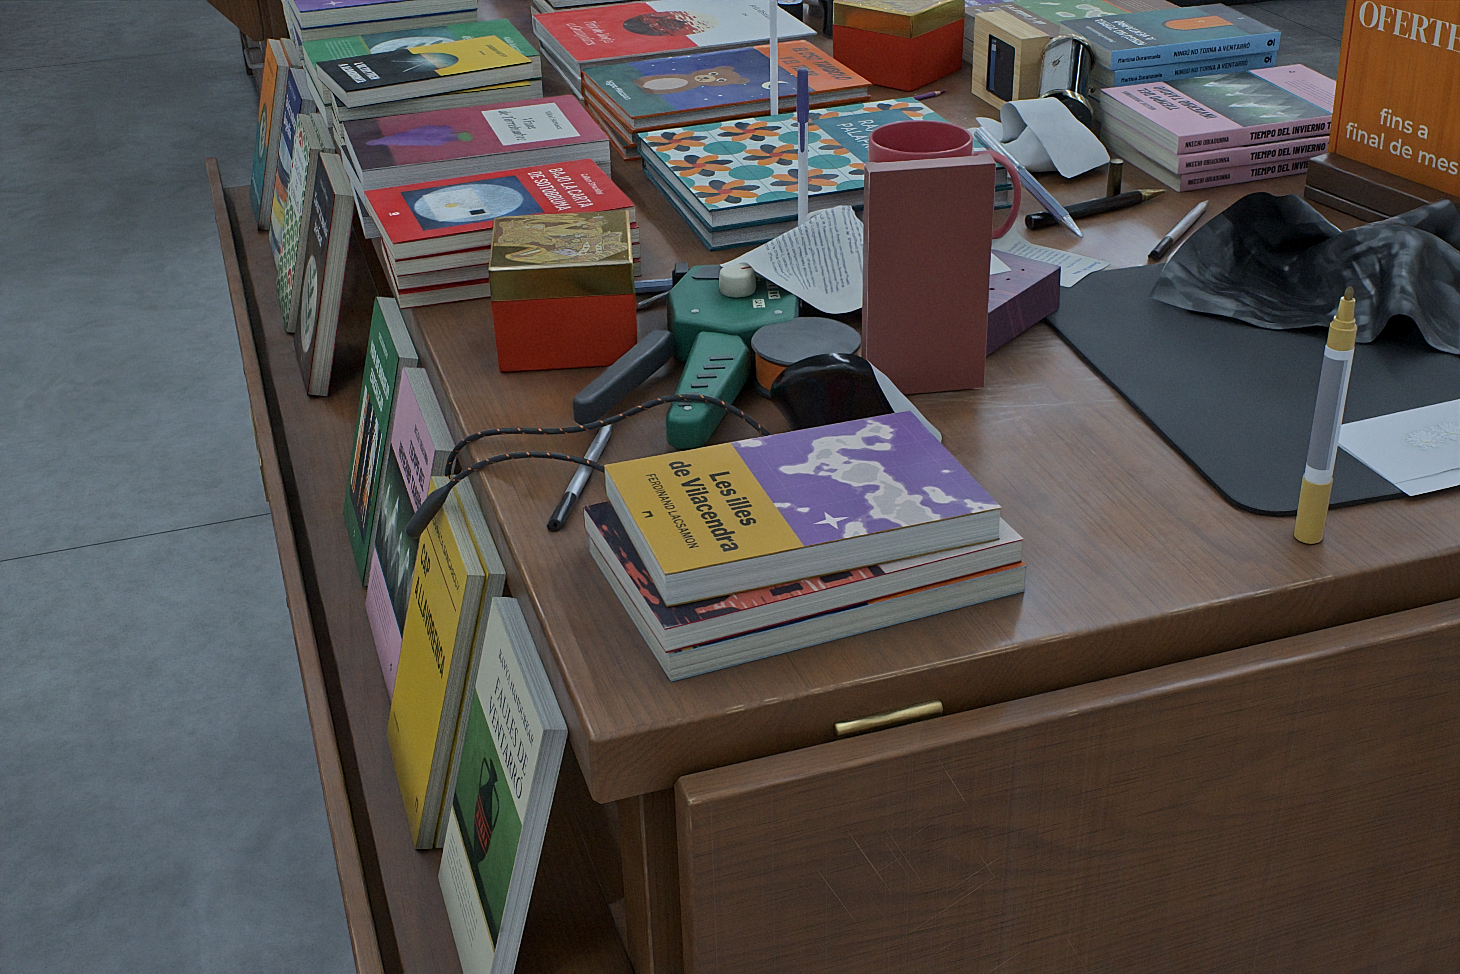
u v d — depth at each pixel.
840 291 1.265
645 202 1.502
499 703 0.990
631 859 0.977
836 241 1.272
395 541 1.282
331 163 1.702
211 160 2.204
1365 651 0.957
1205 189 1.493
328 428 1.655
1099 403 1.151
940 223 1.109
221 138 4.465
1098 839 0.962
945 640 0.919
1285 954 1.066
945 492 0.946
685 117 1.590
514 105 1.557
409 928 1.071
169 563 2.667
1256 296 1.264
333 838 1.078
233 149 4.386
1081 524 1.018
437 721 1.092
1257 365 1.185
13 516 2.805
